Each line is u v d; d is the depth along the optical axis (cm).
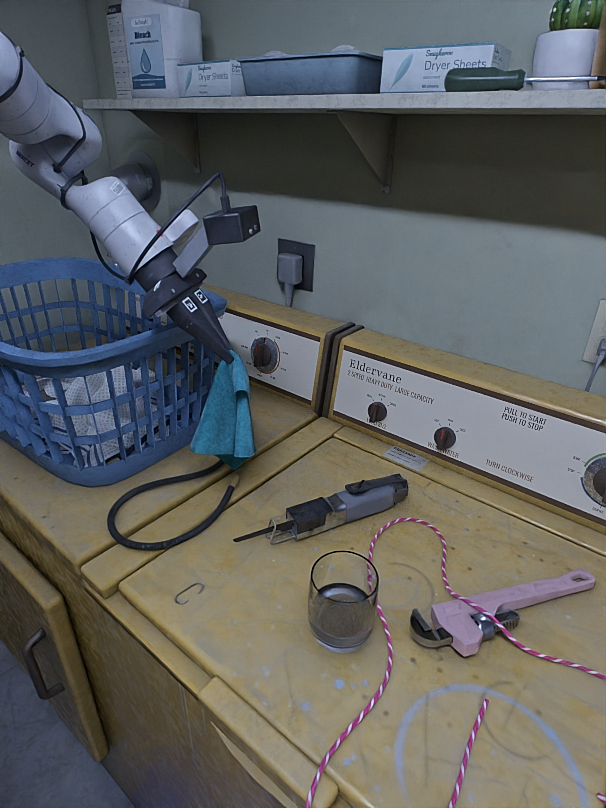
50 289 158.9
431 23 87.8
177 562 69.1
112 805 122.1
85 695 94.2
